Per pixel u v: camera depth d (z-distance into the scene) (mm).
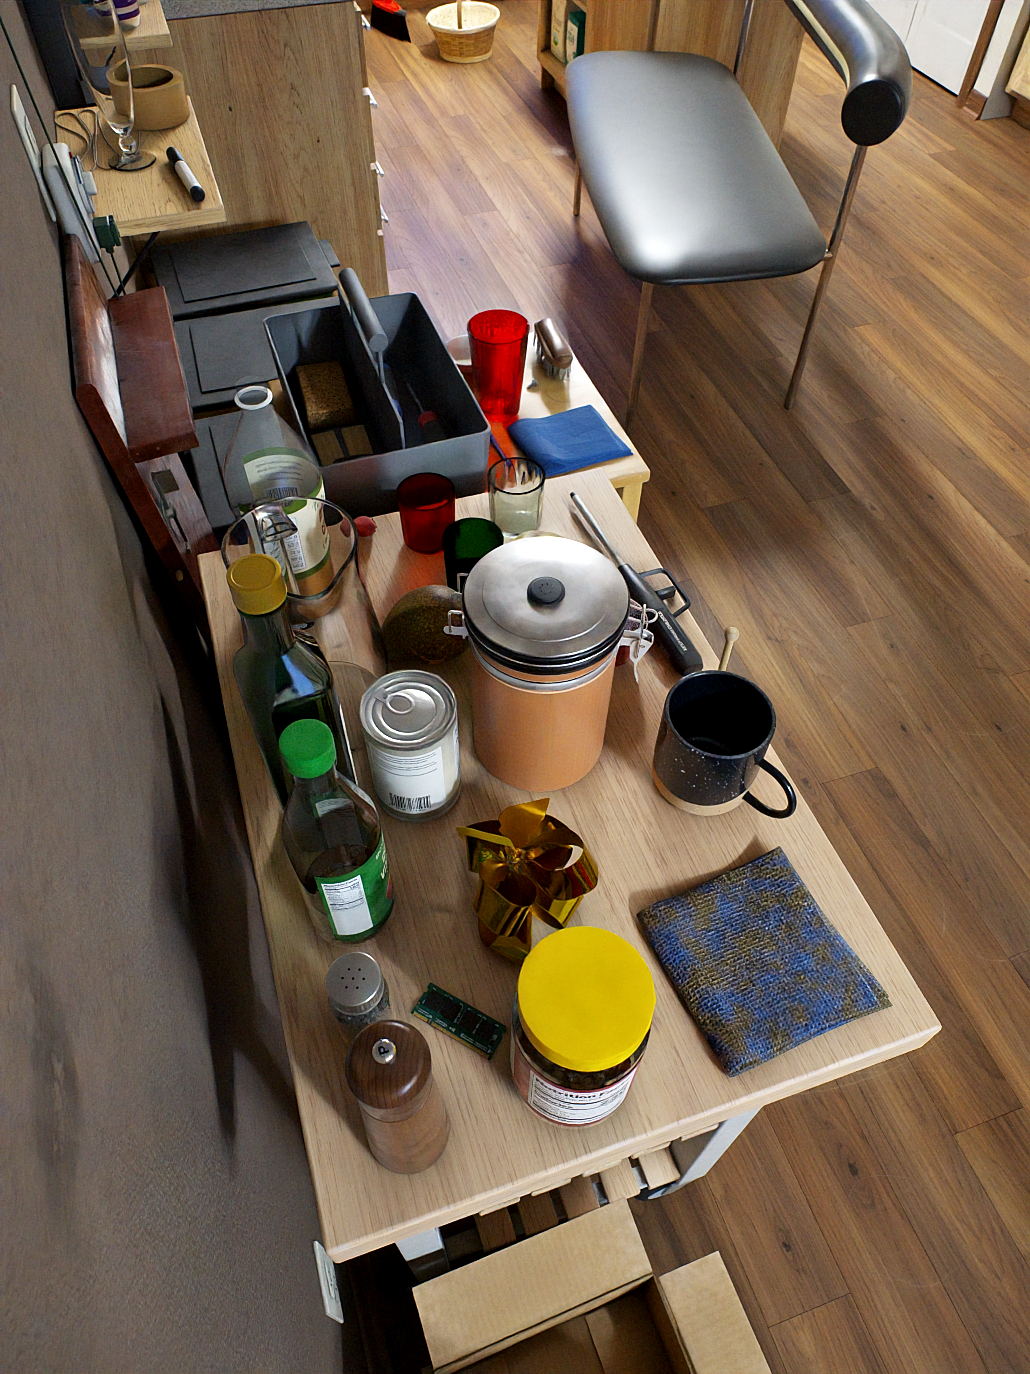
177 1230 527
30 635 541
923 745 1907
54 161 1018
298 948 723
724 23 2958
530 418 1245
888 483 2404
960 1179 1421
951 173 3478
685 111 2579
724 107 2613
